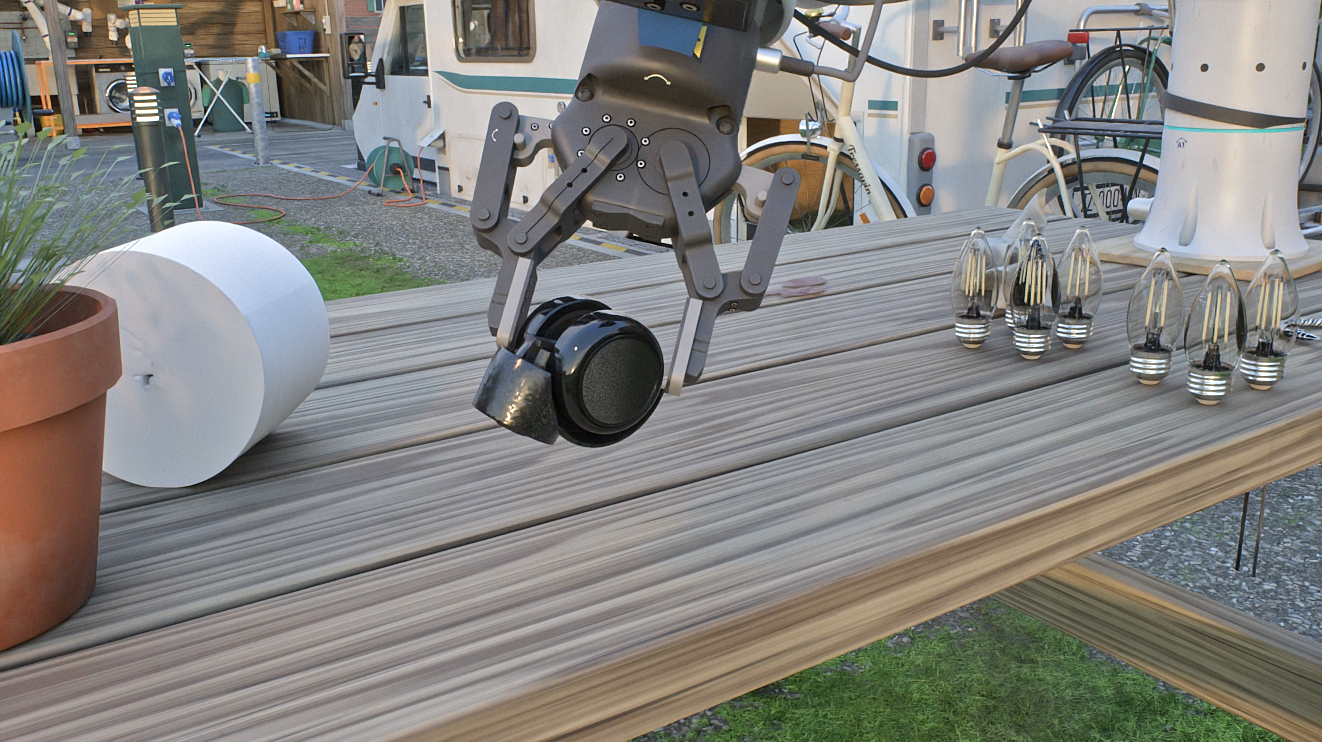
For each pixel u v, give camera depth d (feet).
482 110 23.255
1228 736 5.370
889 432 2.231
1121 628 4.027
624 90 1.612
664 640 1.489
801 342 2.912
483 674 1.415
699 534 1.797
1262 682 3.612
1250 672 3.641
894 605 1.717
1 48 46.577
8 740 1.305
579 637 1.497
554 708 1.408
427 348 2.951
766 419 2.336
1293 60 3.480
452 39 23.881
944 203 14.277
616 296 3.489
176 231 2.120
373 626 1.539
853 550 1.727
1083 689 5.782
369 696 1.374
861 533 1.785
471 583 1.654
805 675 5.975
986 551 1.810
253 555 1.773
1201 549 7.286
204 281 1.940
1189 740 5.324
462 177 24.583
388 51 28.203
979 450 2.123
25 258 18.838
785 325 3.086
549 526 1.841
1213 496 2.152
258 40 51.927
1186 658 3.828
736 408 2.410
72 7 47.654
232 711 1.350
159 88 22.991
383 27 28.067
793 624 1.606
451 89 24.344
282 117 53.289
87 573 1.609
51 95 47.937
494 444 2.233
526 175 22.067
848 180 19.235
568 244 18.784
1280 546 7.283
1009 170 14.797
